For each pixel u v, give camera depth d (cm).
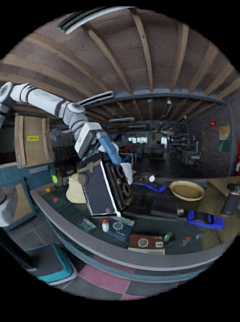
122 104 311.9
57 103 21.3
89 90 211.1
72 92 205.7
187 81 121.7
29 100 17.4
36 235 54.2
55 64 84.1
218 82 56.1
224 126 123.9
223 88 64.6
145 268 8.6
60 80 121.7
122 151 458.1
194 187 41.2
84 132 20.6
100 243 17.5
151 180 53.0
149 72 116.3
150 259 10.7
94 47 69.5
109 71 137.9
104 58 98.5
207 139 237.0
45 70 80.7
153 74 135.9
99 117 477.9
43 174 116.1
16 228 42.1
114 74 148.9
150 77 131.3
